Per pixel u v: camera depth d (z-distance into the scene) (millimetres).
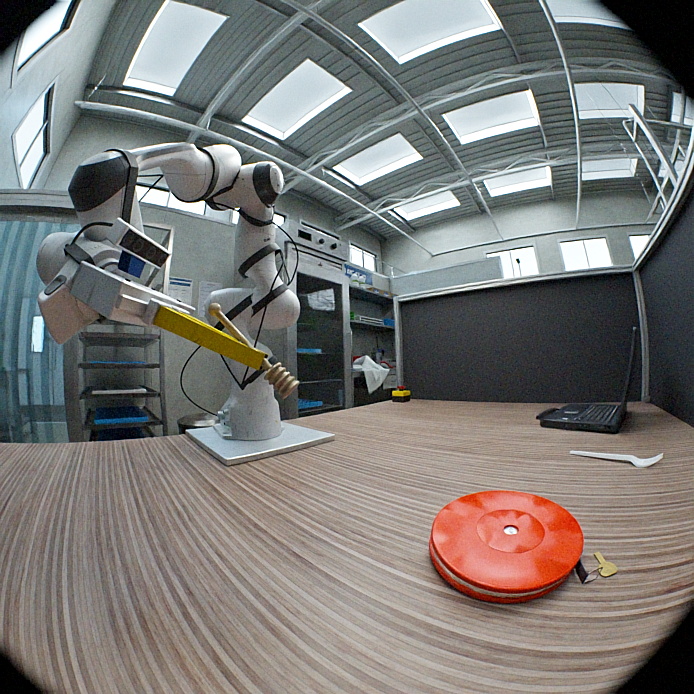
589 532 163
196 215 1989
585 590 92
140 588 142
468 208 8327
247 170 537
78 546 160
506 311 1089
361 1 1632
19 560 83
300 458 558
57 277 191
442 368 1327
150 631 98
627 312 660
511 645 79
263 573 201
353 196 8153
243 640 115
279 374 230
